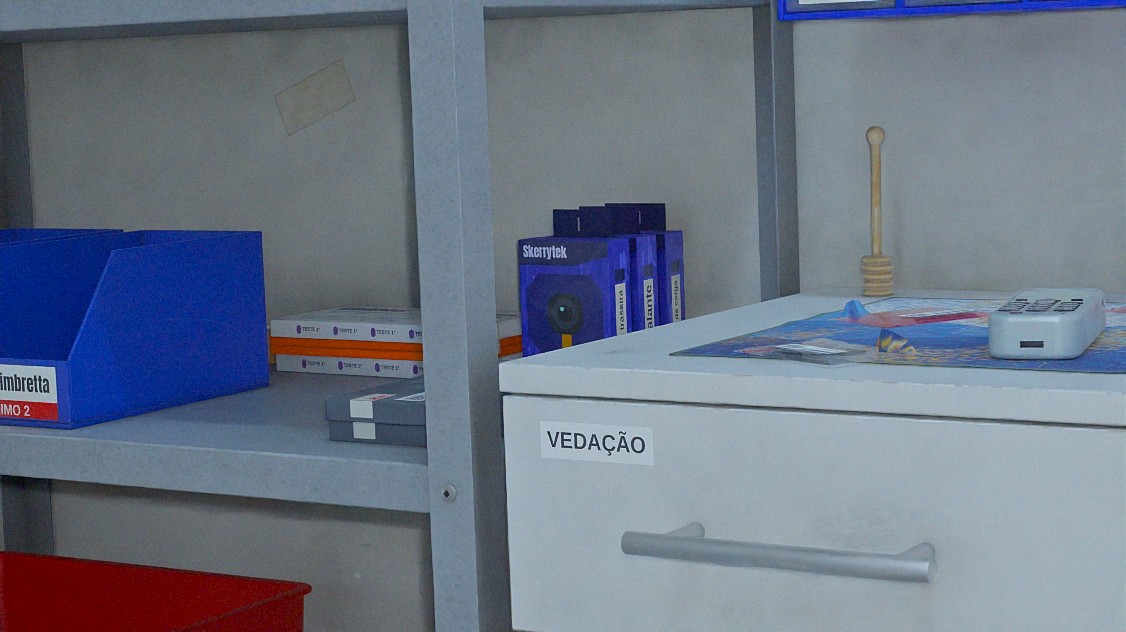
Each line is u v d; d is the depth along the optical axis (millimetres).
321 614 1884
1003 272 1534
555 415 1253
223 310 1609
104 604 1898
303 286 1855
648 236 1595
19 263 1595
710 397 1200
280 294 1869
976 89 1530
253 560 1916
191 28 1600
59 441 1464
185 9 1368
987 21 1520
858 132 1579
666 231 1624
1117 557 1091
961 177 1542
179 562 1961
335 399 1396
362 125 1806
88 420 1501
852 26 1573
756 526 1194
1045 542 1110
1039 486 1108
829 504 1170
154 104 1919
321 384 1654
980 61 1526
